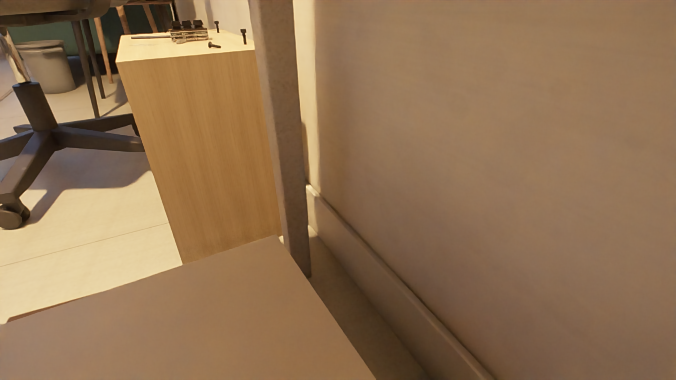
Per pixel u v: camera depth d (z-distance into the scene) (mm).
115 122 1108
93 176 986
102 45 1914
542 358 295
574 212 238
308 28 539
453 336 398
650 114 187
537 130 247
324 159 617
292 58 430
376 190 477
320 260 658
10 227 763
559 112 230
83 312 357
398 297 473
